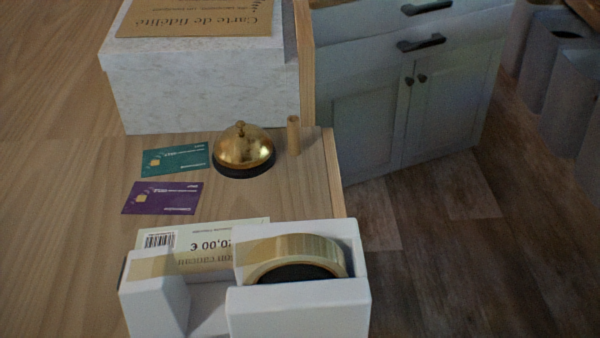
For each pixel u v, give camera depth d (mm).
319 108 1667
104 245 564
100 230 580
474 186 1970
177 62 645
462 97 1937
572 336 1493
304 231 460
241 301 405
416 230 1800
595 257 1712
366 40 1586
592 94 1875
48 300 511
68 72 839
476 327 1516
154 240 568
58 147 692
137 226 585
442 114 1947
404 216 1850
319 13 1458
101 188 632
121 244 565
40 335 481
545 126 2151
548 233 1792
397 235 1782
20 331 484
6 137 709
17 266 542
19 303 508
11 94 790
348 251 467
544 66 2178
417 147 2011
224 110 698
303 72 670
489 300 1586
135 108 684
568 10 2266
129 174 651
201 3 730
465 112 1997
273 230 461
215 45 647
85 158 675
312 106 706
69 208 606
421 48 1651
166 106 686
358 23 1535
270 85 678
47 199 618
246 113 704
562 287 1622
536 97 2277
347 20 1512
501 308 1565
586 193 1930
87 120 739
